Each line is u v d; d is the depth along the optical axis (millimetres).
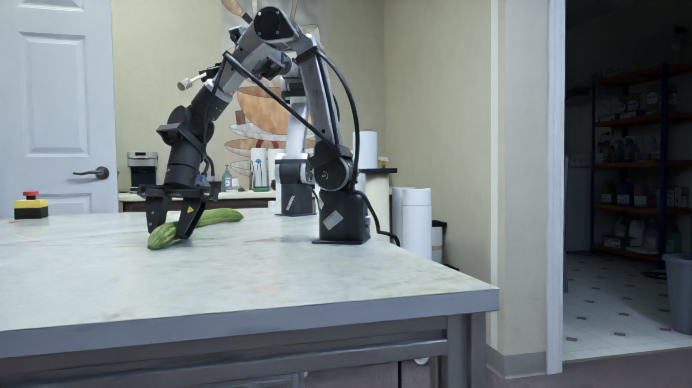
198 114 922
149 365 450
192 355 451
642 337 2633
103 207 2433
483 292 513
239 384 1674
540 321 2176
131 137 3367
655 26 4851
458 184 2545
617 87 5352
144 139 3386
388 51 3638
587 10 5402
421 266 642
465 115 2448
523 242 2139
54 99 2349
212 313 444
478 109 2316
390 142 3645
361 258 706
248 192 2965
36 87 2323
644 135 5014
